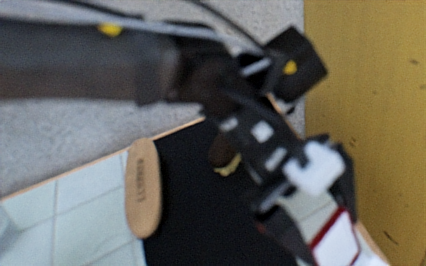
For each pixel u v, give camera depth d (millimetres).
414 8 402
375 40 491
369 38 503
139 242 472
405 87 461
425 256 546
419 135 465
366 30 503
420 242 544
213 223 491
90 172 567
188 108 665
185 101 281
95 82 229
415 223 540
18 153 531
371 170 620
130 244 470
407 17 418
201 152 595
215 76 277
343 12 545
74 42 228
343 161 344
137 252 461
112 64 230
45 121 529
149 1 523
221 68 277
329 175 271
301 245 318
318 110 761
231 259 451
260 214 334
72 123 554
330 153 281
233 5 604
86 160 602
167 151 598
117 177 558
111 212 508
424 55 411
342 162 344
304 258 326
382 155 569
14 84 202
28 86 207
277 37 360
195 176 556
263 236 475
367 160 622
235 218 496
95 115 568
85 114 558
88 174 564
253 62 346
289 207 511
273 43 355
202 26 314
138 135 634
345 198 354
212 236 476
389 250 651
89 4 264
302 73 347
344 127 667
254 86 328
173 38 296
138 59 238
